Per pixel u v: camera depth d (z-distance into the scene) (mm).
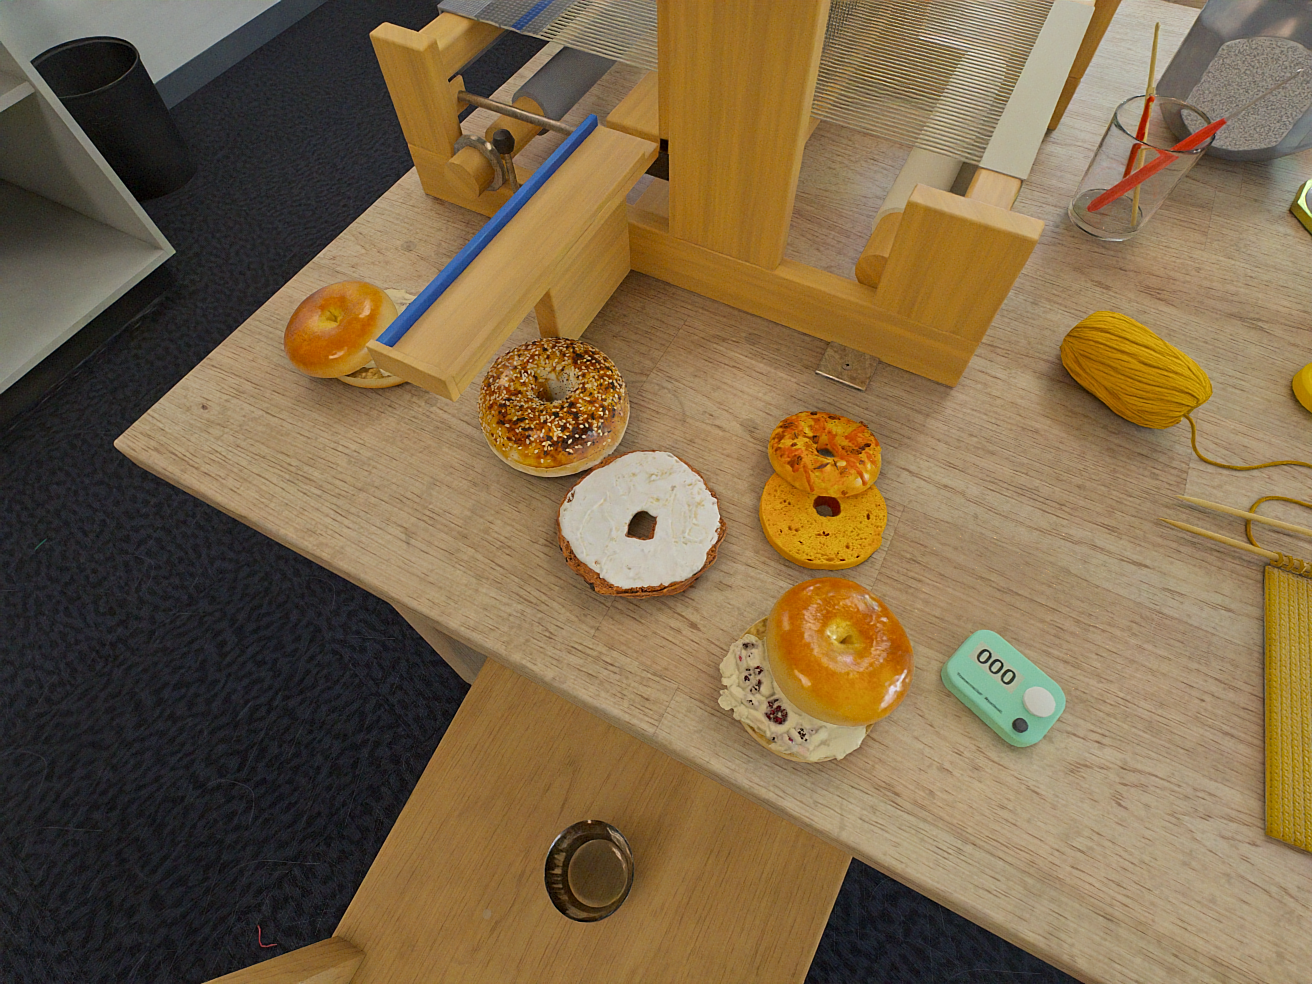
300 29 2195
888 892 1014
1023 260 424
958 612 443
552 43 775
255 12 2097
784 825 653
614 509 462
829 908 620
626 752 686
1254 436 508
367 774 1098
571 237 442
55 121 1297
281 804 1078
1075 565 458
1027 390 530
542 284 433
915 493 486
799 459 459
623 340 558
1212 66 598
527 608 446
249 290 1628
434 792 669
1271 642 428
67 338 1434
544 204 468
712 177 483
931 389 531
